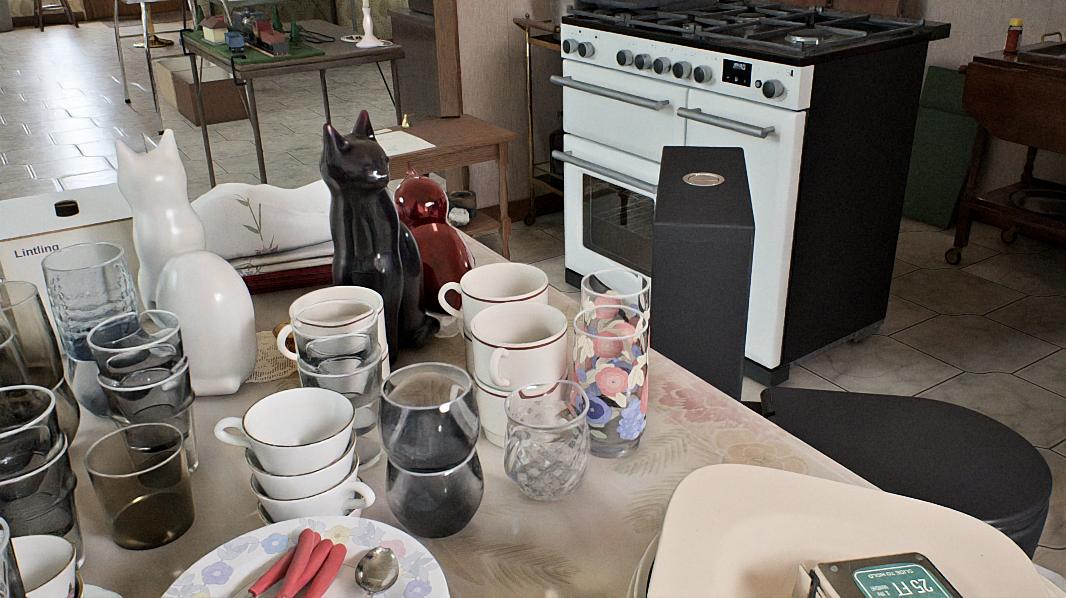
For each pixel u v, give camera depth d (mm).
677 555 574
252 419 730
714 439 927
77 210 1213
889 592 523
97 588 715
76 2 8929
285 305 1234
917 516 632
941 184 3487
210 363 995
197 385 1007
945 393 2422
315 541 677
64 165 4508
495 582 748
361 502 727
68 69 6751
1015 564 593
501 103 3437
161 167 979
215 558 666
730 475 655
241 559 667
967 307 2880
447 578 754
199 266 976
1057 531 1920
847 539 620
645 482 865
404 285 1074
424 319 1127
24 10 8718
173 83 5407
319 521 700
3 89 6160
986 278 3074
